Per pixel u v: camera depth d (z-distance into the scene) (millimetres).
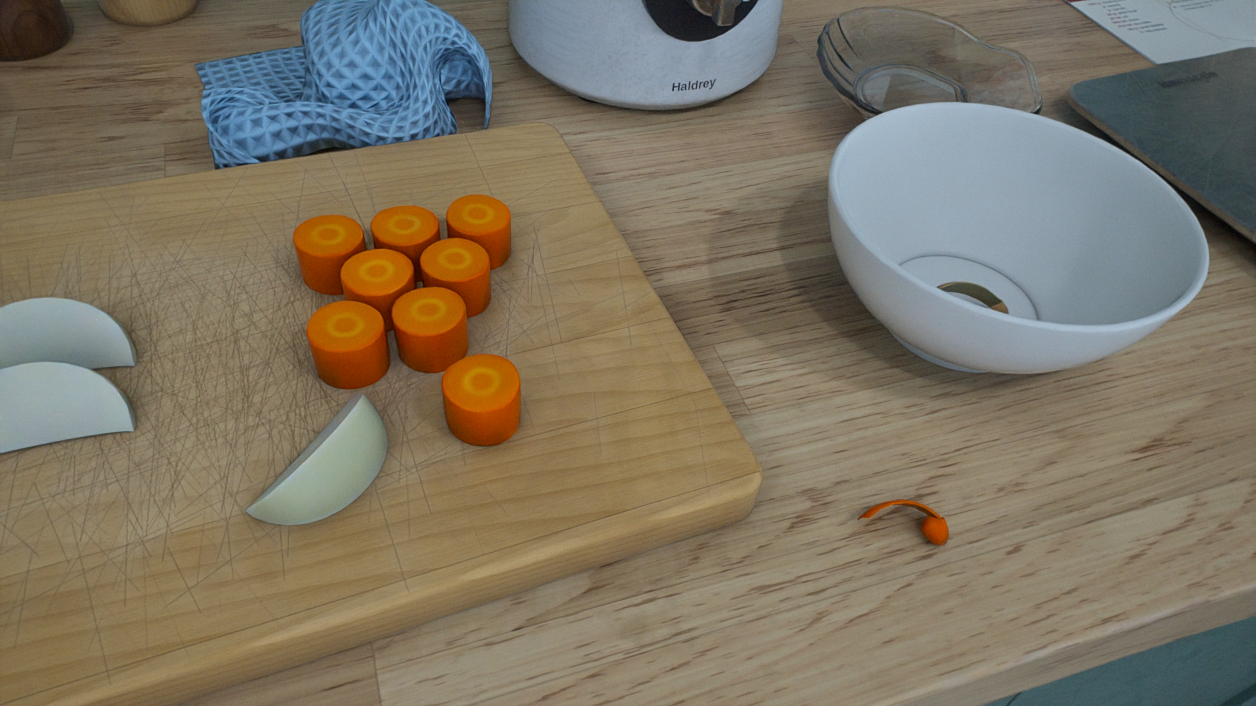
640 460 323
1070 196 415
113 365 336
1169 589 326
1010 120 417
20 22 501
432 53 455
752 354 393
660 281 423
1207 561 336
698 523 319
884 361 396
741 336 401
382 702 281
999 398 385
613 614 305
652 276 425
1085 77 580
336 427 296
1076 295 402
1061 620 315
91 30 541
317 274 363
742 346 396
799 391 380
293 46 545
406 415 330
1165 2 658
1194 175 478
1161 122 513
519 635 298
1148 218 387
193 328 353
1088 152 406
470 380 316
